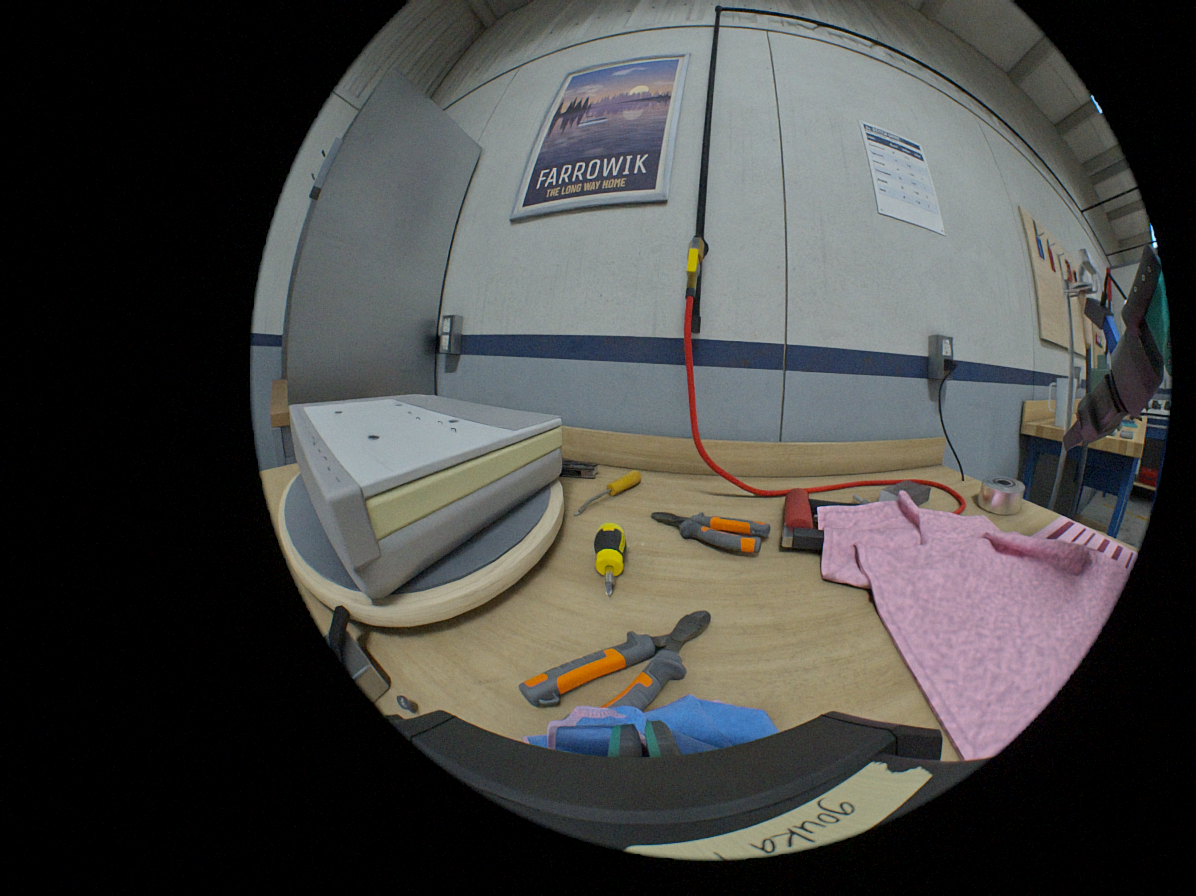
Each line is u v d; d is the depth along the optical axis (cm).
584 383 66.9
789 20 66.5
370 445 13.2
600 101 66.2
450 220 62.0
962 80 65.0
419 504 13.8
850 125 65.7
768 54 65.7
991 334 65.5
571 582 24.2
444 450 19.4
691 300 48.3
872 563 26.5
